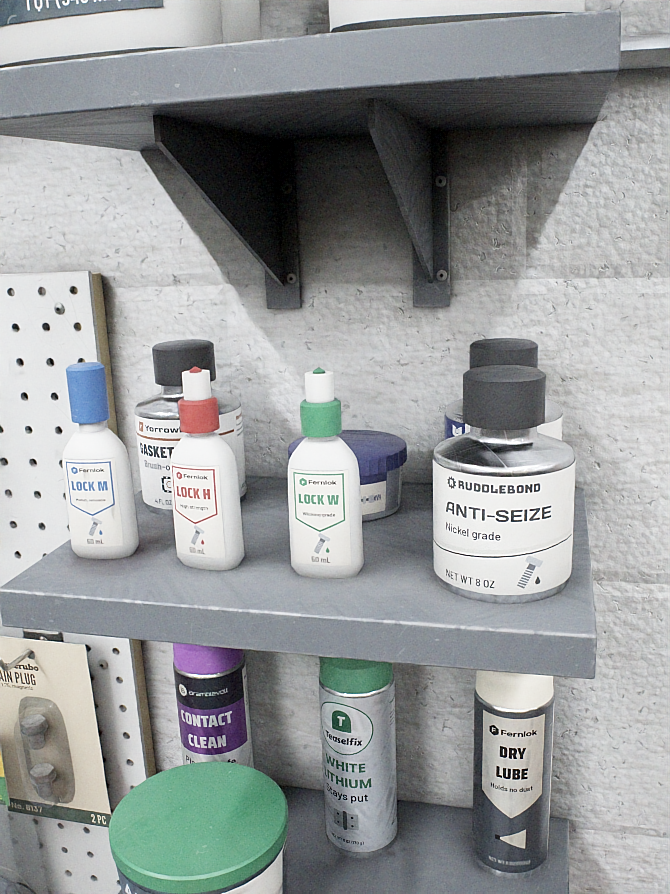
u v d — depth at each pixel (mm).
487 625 386
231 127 458
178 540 461
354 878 587
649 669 591
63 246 615
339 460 425
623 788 619
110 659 676
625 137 507
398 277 564
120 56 356
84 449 463
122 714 688
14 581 454
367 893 573
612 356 542
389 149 400
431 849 611
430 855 605
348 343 582
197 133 431
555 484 395
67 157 596
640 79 497
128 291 613
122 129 441
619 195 517
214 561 455
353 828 600
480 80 326
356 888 578
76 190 601
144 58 354
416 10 333
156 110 373
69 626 440
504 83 334
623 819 626
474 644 387
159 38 368
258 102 363
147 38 368
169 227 592
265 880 511
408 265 559
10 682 682
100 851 734
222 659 606
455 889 573
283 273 575
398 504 536
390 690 585
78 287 598
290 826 641
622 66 482
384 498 521
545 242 534
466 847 611
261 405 610
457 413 494
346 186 555
